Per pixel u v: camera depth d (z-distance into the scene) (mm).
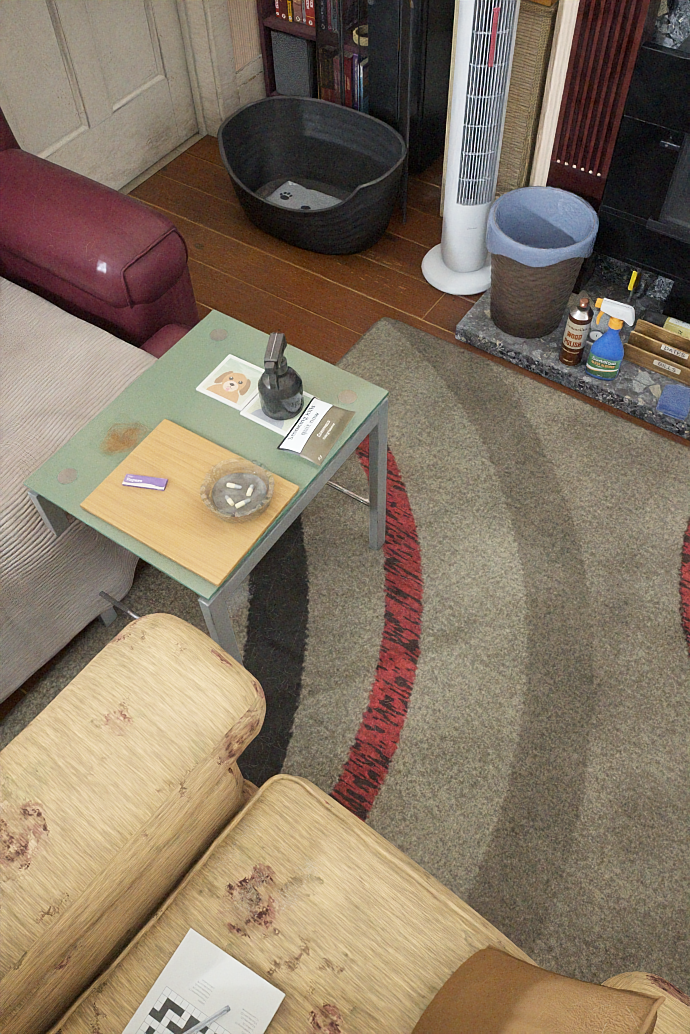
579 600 1844
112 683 1130
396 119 2542
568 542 1930
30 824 1013
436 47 2478
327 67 2632
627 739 1663
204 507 1385
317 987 1060
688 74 1702
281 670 1770
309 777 1639
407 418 2158
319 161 2694
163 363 1590
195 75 2766
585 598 1846
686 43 1746
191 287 1828
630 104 1814
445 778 1630
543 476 2040
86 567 1648
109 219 1673
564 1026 766
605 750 1652
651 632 1795
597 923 1475
